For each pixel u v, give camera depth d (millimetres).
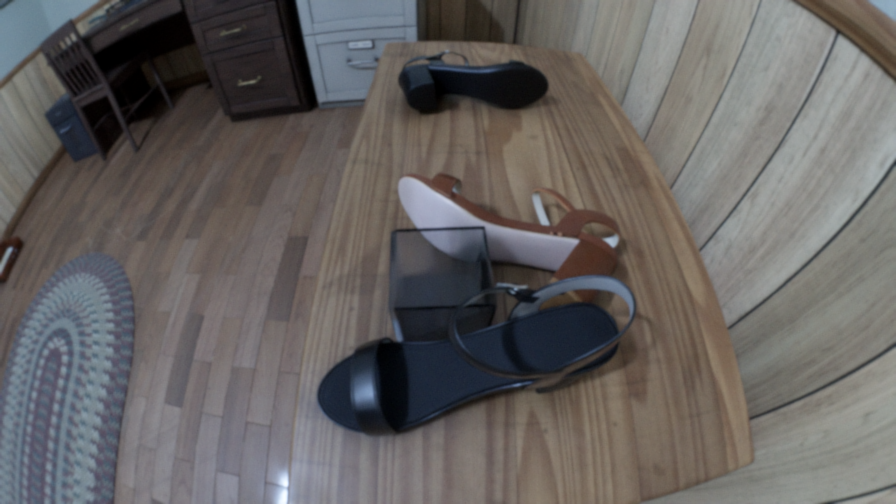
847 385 165
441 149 476
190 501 579
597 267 296
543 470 256
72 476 515
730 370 293
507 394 295
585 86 607
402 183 354
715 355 304
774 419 266
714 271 424
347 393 280
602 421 277
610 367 305
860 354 155
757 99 294
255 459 665
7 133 902
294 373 792
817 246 229
